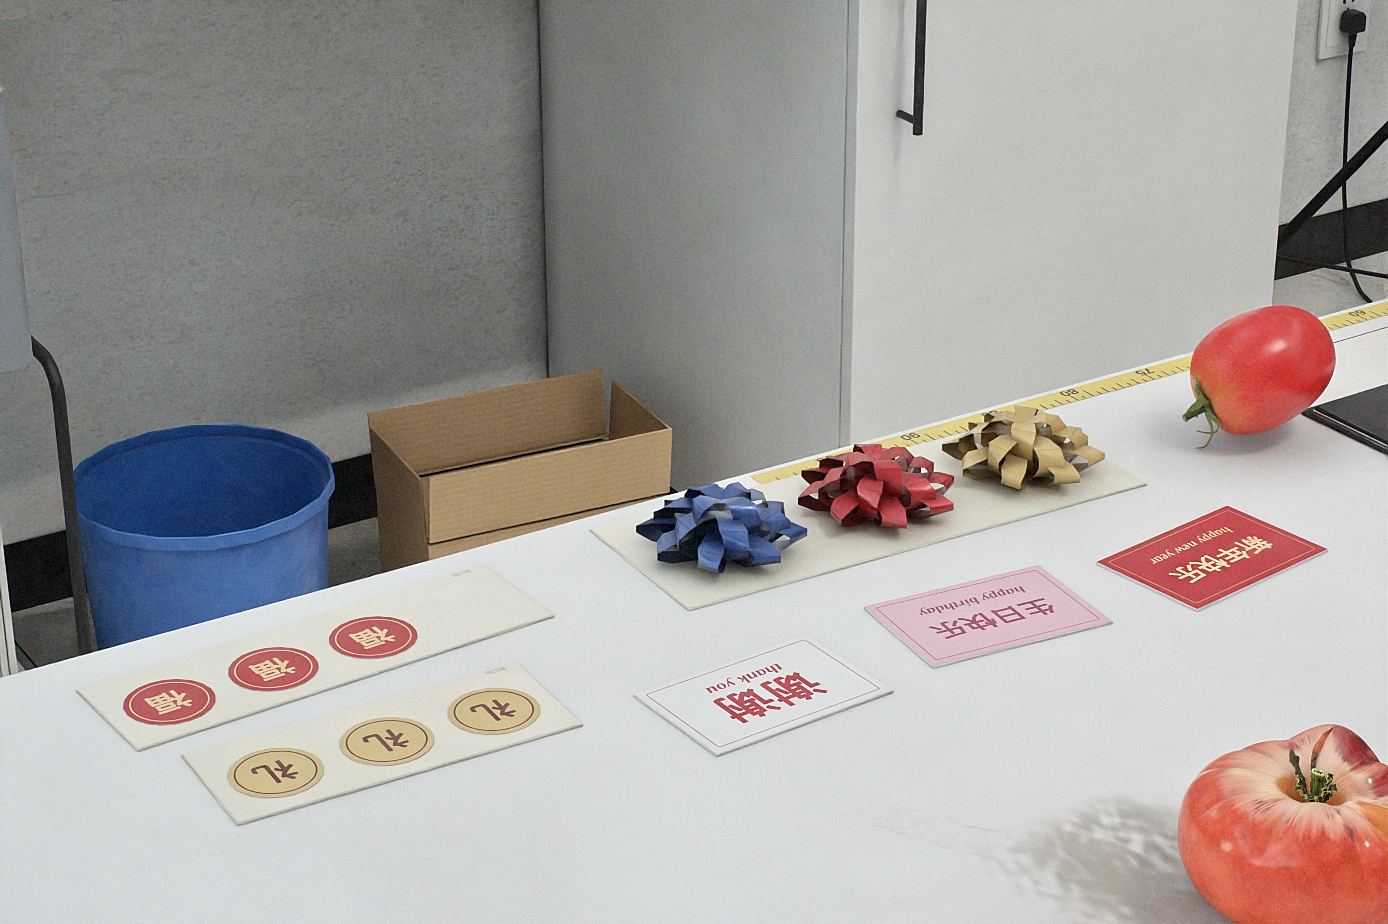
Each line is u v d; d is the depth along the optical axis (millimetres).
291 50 3033
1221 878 1020
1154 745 1162
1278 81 2964
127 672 1219
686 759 1153
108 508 2764
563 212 3229
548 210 3259
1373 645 1236
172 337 3080
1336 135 3919
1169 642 1239
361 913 1056
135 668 1222
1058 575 1296
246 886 1072
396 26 3089
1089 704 1192
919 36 2651
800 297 2842
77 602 2516
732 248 2932
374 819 1114
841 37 2677
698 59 2904
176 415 3117
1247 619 1258
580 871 1080
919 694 1200
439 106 3153
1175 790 1131
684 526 1295
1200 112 2921
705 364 3034
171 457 2799
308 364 3183
